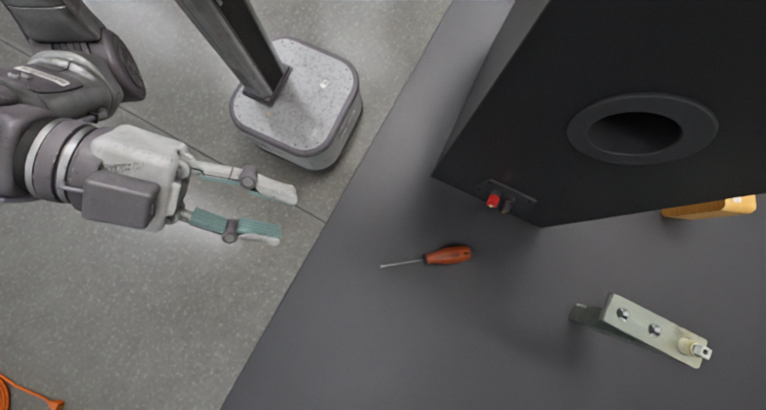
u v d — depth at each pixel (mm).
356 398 386
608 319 268
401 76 1296
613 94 162
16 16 303
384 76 1295
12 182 172
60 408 1072
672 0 112
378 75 1296
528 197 338
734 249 420
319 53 1022
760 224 426
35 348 1109
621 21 127
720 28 113
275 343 396
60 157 175
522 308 405
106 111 327
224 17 665
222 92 1279
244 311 1134
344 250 416
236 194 1207
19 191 180
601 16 128
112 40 369
